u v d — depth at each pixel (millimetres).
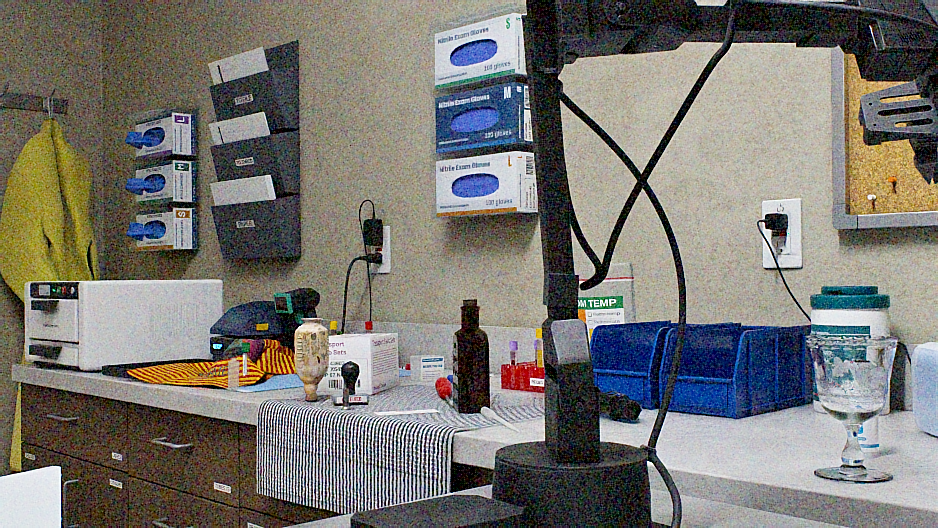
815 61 1622
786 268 1660
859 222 1542
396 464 1402
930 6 792
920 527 895
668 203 1826
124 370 2116
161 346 2356
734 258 1729
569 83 1993
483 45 2071
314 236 2619
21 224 3202
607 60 1925
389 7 2394
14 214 3223
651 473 1103
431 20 2286
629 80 1888
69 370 2306
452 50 2128
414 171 2332
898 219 1500
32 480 1339
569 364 752
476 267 2185
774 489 997
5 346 3289
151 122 3080
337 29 2542
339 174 2539
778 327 1628
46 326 2370
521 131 2009
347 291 2518
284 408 1612
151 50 3263
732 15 781
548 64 779
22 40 3339
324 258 2587
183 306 2397
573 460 758
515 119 1998
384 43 2408
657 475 1097
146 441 2013
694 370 1578
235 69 2727
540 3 779
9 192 3238
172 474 1936
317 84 2605
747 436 1281
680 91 1807
